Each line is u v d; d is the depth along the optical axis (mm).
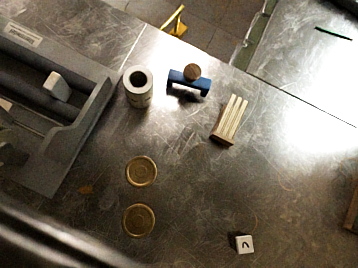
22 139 562
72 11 696
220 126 650
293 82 730
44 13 686
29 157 556
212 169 652
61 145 492
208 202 634
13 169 548
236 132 680
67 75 553
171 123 664
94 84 558
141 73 586
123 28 703
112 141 638
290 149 688
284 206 654
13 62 595
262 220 641
